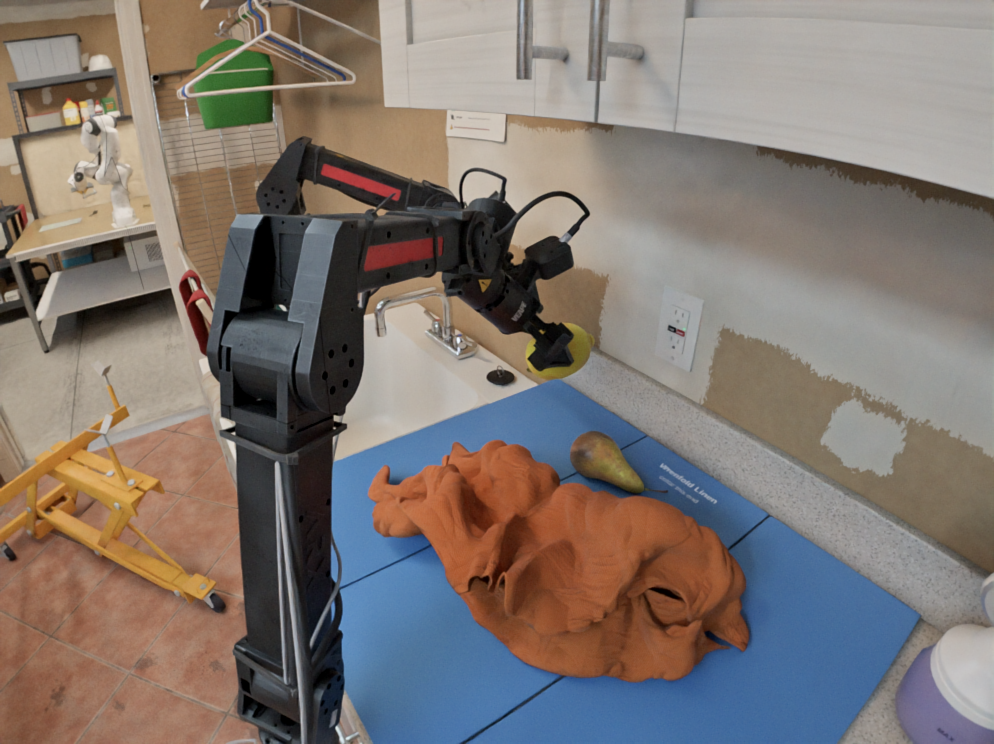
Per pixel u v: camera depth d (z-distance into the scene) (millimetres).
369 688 491
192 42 1814
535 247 635
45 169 3553
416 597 590
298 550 288
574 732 455
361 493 739
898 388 533
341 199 1799
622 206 797
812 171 545
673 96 313
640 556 503
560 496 641
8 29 3440
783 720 450
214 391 1059
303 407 317
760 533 669
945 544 520
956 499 501
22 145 3382
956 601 503
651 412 849
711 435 758
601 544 546
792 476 660
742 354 698
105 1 3778
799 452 663
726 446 740
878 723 444
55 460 1405
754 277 650
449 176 1179
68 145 3590
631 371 867
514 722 464
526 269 628
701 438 776
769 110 266
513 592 494
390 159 1399
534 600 513
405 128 1282
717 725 453
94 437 1532
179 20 1749
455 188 1173
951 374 479
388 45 582
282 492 297
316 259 299
